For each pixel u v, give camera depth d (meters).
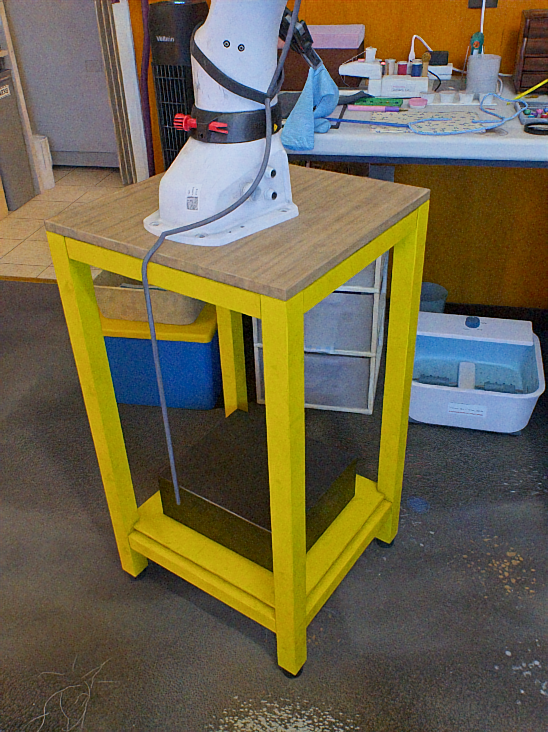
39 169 3.317
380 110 1.470
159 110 1.773
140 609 1.310
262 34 0.825
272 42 0.846
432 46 1.764
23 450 1.719
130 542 1.291
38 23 3.283
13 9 3.272
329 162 1.697
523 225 1.965
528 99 1.524
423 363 1.930
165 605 1.316
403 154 1.323
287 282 0.774
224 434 1.347
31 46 3.351
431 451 1.666
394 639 1.239
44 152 3.330
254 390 1.906
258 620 1.150
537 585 1.327
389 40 1.778
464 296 2.123
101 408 1.123
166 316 1.716
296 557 1.013
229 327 1.368
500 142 1.274
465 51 1.755
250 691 1.164
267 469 1.257
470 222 1.993
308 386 1.833
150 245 0.875
